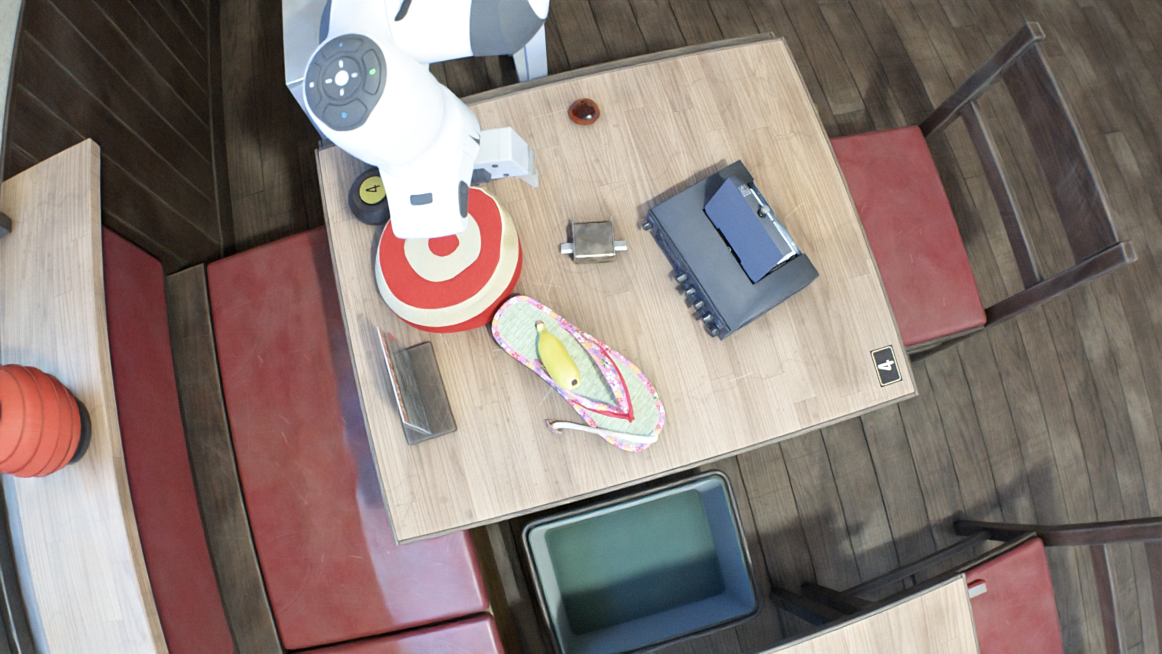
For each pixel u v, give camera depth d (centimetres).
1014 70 103.0
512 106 102.2
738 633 155.4
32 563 68.1
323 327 123.7
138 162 124.5
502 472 92.8
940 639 88.5
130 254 105.8
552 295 97.1
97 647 66.6
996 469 162.1
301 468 119.2
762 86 103.1
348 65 49.5
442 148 60.2
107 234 98.9
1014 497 160.7
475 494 92.3
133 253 106.9
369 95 49.6
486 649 114.0
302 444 119.9
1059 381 166.2
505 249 91.6
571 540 155.3
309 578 115.7
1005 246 172.8
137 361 101.5
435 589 115.8
